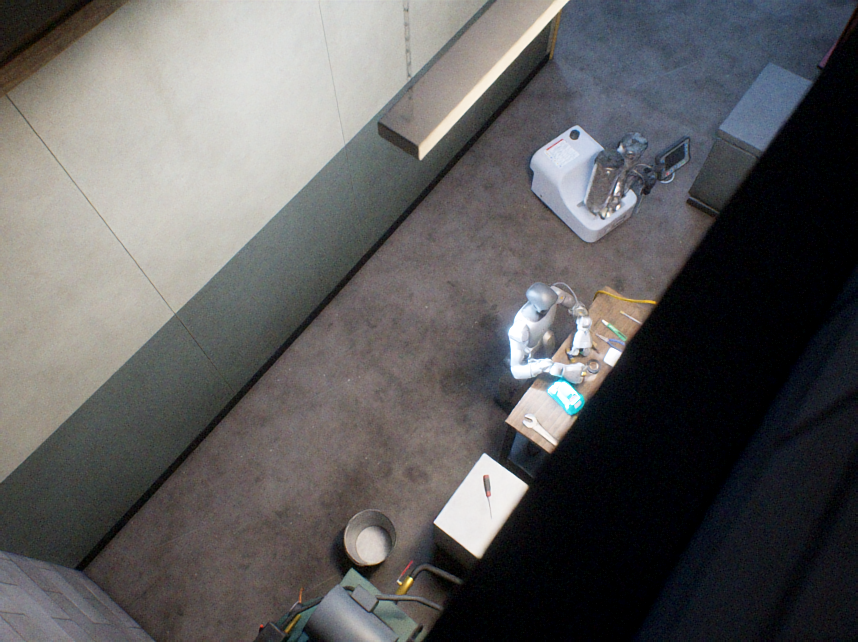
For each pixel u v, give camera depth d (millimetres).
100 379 3225
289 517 4196
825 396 576
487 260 4912
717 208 4943
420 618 3958
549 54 5602
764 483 576
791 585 398
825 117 917
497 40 1784
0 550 3348
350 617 2533
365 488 4261
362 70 3559
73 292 2781
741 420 751
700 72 5593
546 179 4874
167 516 4210
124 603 4016
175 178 2884
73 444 3340
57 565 3824
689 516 710
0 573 3069
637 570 690
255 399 4506
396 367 4585
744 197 868
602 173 4396
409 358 4610
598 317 3726
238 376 4309
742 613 438
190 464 4337
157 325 3343
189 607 4001
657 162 4717
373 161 4186
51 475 3339
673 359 781
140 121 2575
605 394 764
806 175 880
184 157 2859
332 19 3145
